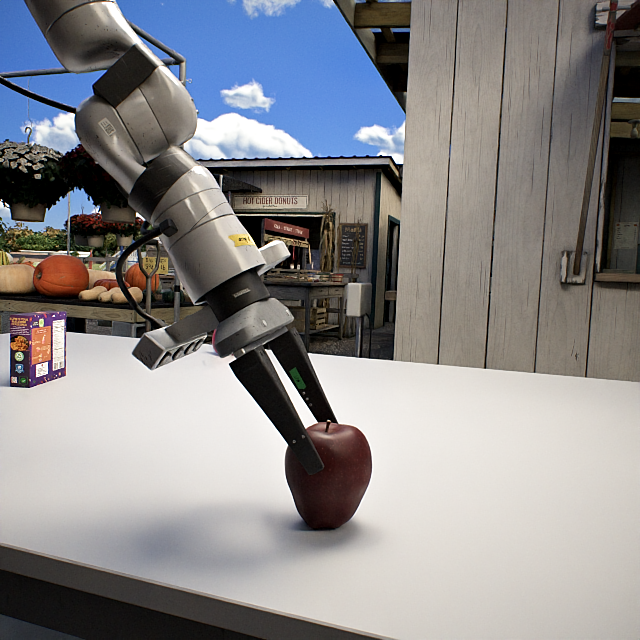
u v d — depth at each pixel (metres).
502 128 2.339
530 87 2.298
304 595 0.420
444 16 2.379
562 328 2.316
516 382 1.338
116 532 0.507
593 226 2.261
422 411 1.012
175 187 0.508
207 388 1.131
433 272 2.454
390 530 0.534
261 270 0.584
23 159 4.199
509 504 0.607
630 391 1.282
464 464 0.732
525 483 0.672
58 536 0.494
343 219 10.880
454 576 0.455
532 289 2.341
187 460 0.704
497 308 2.386
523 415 1.012
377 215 10.663
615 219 6.170
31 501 0.564
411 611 0.405
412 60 2.428
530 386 1.294
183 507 0.566
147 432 0.815
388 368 1.465
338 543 0.504
